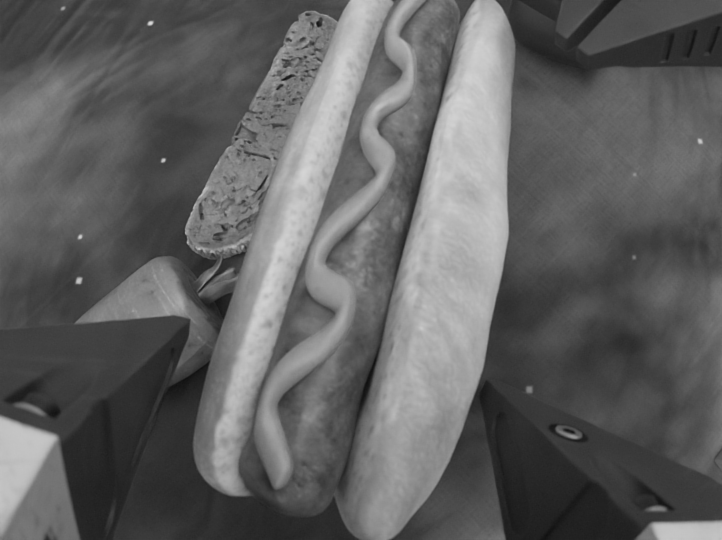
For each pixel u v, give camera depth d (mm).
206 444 101
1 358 61
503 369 272
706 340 275
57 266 286
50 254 288
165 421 263
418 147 122
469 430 263
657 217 297
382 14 138
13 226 294
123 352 79
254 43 330
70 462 50
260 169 289
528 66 326
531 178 303
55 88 323
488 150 118
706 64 105
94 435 60
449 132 113
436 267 104
